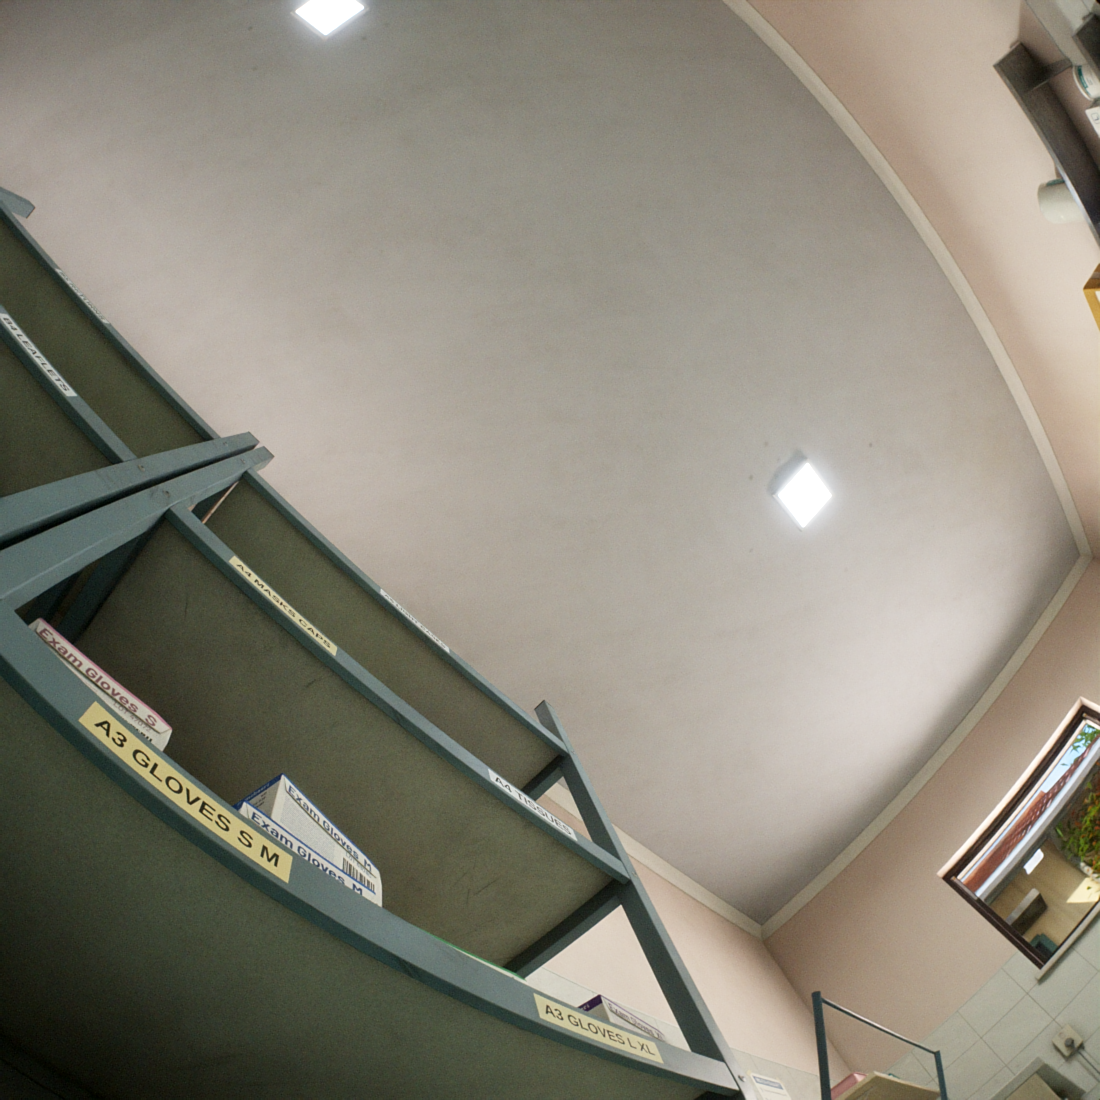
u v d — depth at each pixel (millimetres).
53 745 308
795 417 2373
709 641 2499
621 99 1987
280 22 1680
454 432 2149
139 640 658
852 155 2185
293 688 706
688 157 2080
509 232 2035
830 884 2901
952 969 2056
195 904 347
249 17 1647
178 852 337
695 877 2772
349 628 1068
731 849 2774
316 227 1907
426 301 2037
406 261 1994
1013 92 1223
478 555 2253
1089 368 2043
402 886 789
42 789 311
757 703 2611
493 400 2151
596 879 844
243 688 694
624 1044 438
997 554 2746
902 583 2643
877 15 1537
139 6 1519
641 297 2167
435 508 2190
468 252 2025
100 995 349
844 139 2164
